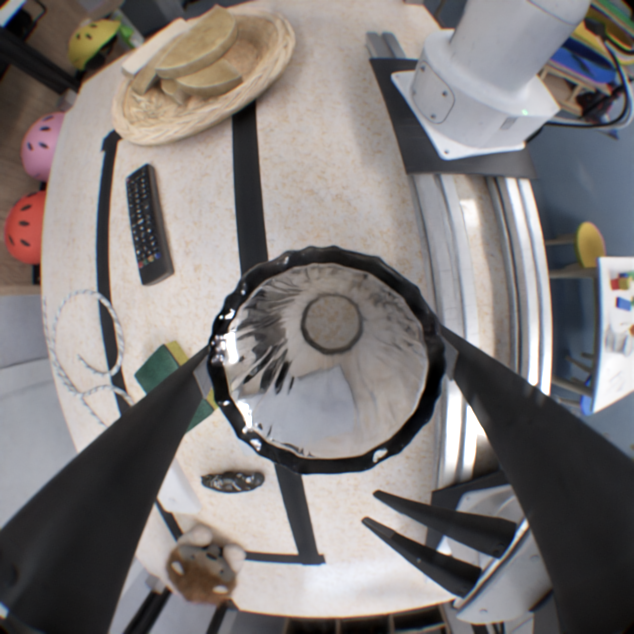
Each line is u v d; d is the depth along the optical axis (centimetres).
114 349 30.8
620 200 87.7
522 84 11.2
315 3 23.9
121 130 23.4
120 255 29.7
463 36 10.1
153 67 20.5
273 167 27.3
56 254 31.1
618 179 85.9
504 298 26.2
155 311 29.8
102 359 31.3
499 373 5.6
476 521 11.7
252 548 31.9
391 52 21.2
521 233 21.7
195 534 29.5
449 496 23.8
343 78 25.5
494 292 26.3
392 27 23.6
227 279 28.7
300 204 27.4
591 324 98.9
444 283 22.9
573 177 92.7
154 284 28.9
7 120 25.0
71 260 30.7
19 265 44.0
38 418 51.1
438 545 24.5
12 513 26.3
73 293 30.3
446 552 24.0
